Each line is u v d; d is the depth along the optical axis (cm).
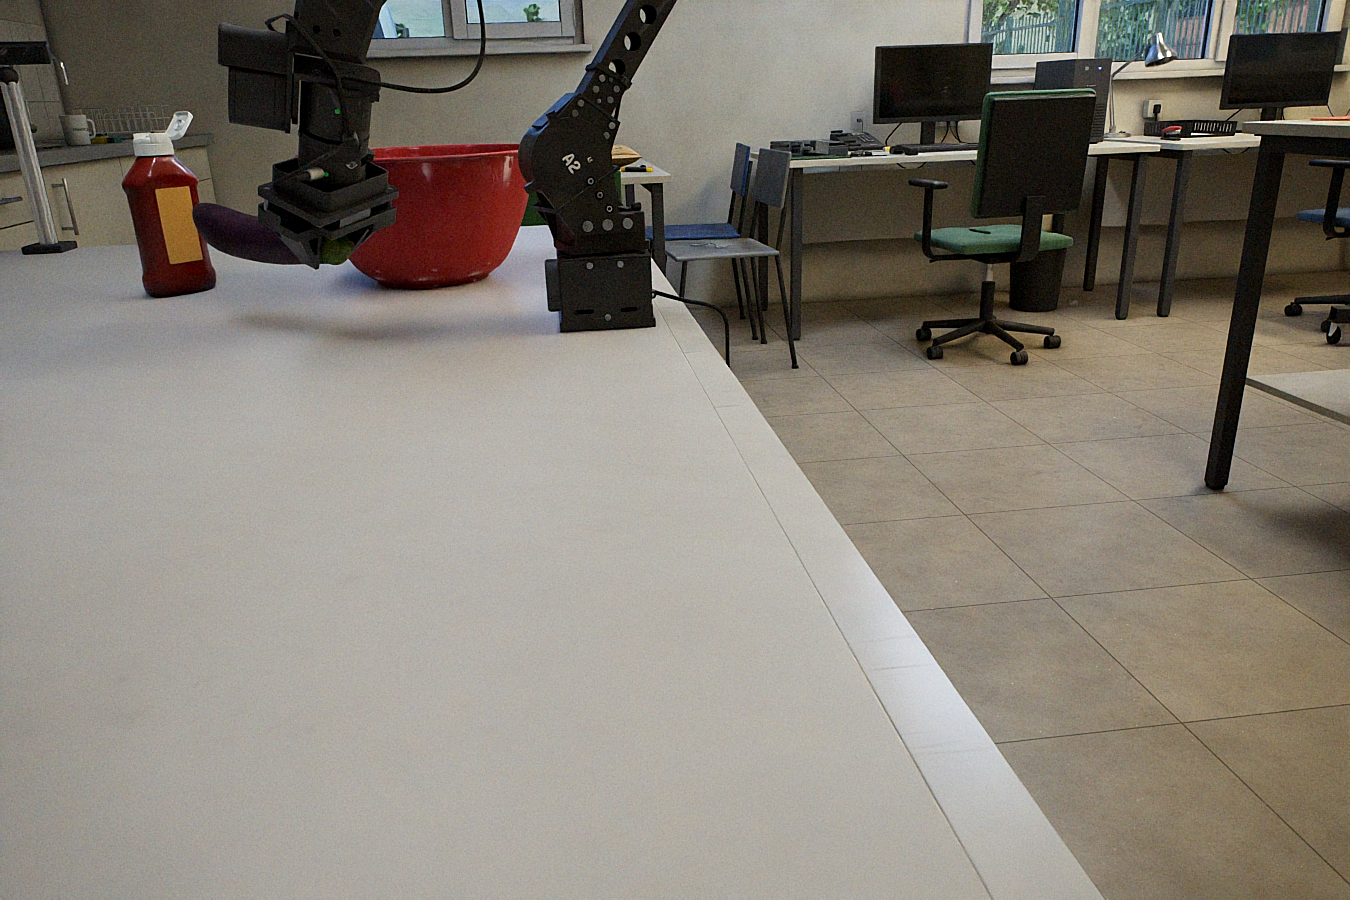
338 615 42.6
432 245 112.1
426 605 43.2
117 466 61.6
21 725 35.7
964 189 483.4
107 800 31.6
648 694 36.2
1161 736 163.1
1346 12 496.6
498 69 453.0
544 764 32.6
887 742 33.1
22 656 40.2
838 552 47.5
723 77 466.4
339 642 40.5
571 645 39.7
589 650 39.3
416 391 75.6
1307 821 143.3
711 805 30.5
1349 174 505.9
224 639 41.0
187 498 56.1
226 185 455.0
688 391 73.1
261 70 79.1
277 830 30.0
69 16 424.8
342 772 32.6
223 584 45.8
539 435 64.7
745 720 34.5
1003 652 188.9
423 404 72.2
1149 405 328.5
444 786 31.7
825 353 408.0
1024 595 209.6
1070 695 174.9
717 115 471.8
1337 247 535.1
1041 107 348.0
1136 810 146.8
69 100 435.4
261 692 37.2
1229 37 492.6
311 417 70.1
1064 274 520.6
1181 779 152.9
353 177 86.2
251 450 63.7
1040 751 160.5
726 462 58.8
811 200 475.8
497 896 27.2
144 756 33.7
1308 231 529.9
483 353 86.3
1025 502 256.1
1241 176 499.0
